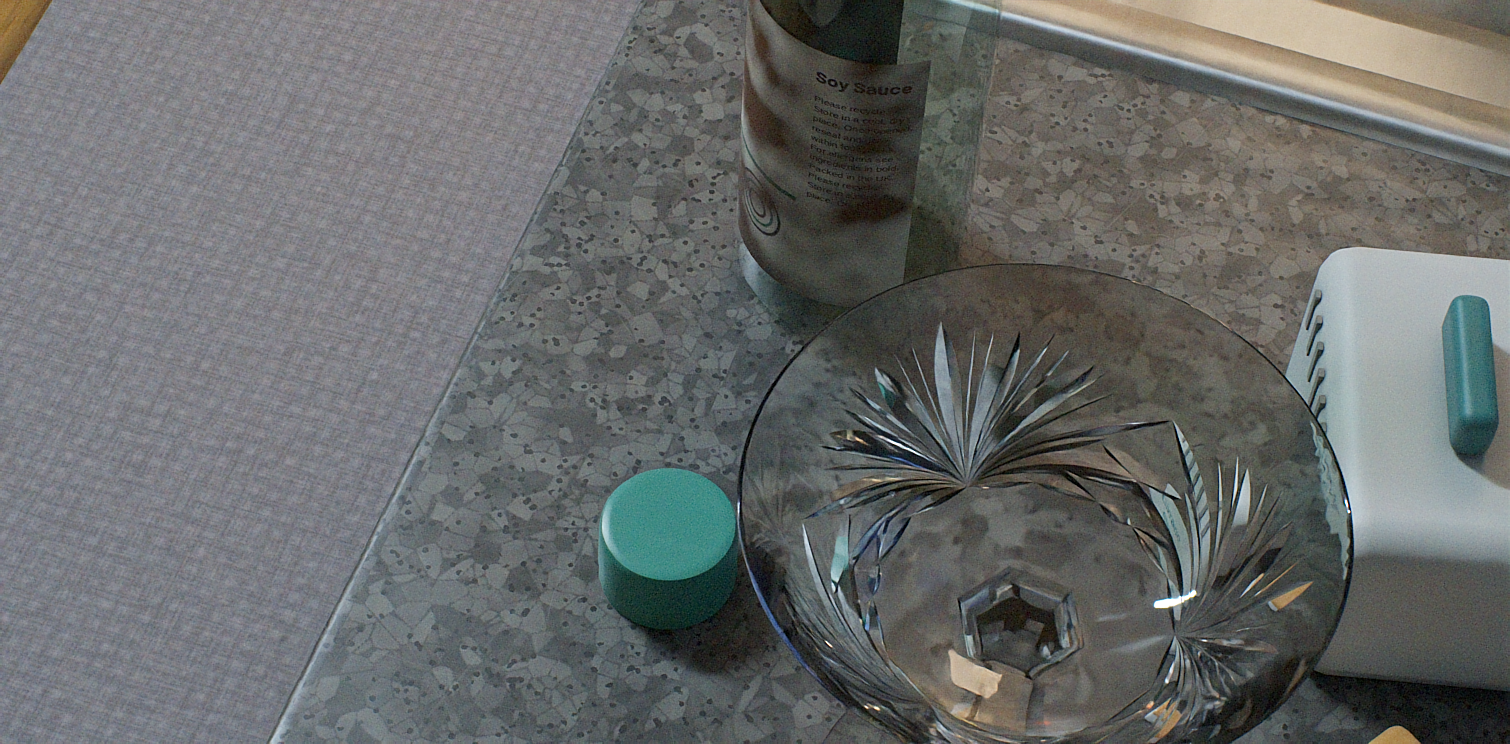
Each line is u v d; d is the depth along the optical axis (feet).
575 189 2.128
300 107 6.014
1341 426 1.829
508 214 5.870
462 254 5.804
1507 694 1.908
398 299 5.730
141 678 5.200
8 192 5.834
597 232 2.105
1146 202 2.144
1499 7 2.296
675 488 1.905
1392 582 1.796
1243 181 2.161
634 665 1.892
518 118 6.022
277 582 5.332
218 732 5.140
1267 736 1.882
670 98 2.184
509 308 2.061
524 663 1.890
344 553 5.376
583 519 1.958
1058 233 2.123
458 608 1.912
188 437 5.514
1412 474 1.802
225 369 5.612
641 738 1.861
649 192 2.129
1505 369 1.854
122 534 5.379
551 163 5.954
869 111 1.847
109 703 5.164
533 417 2.006
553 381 2.024
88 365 5.602
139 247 5.778
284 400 5.574
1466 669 1.870
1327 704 1.898
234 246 5.791
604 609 1.917
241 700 5.183
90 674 5.200
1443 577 1.787
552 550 1.942
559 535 1.949
